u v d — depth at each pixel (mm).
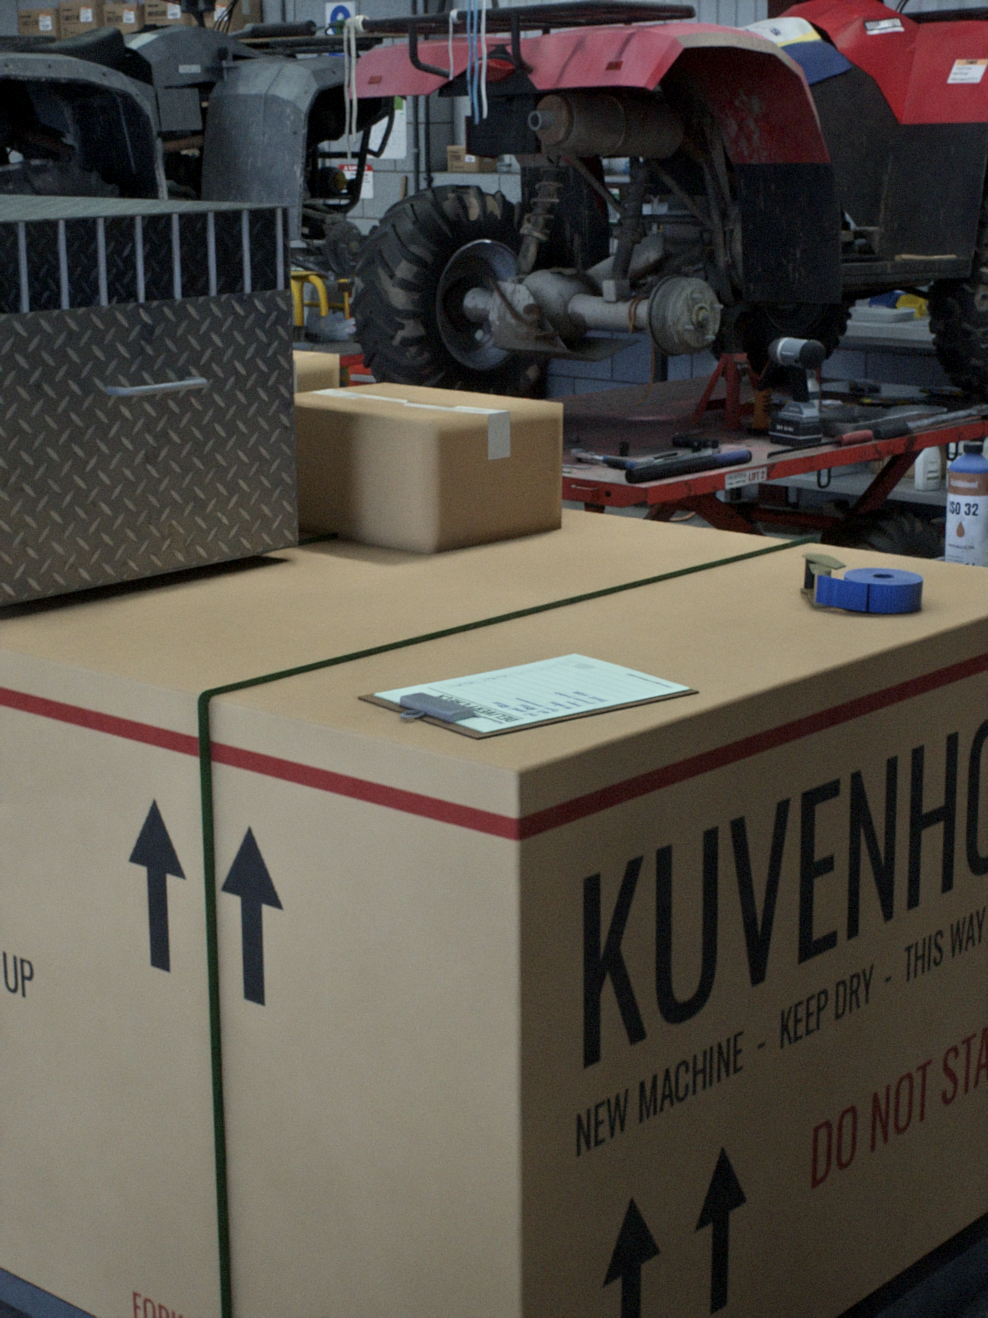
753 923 2746
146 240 3556
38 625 3042
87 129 7362
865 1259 3074
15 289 3794
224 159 7774
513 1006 2434
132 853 2816
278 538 3425
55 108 7374
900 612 3065
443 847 2460
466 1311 2569
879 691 2882
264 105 7642
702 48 5607
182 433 3255
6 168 6952
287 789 2608
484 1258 2534
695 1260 2764
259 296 3324
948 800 3057
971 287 6132
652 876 2580
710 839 2654
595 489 5276
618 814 2514
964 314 6156
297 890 2627
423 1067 2542
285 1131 2719
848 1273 3046
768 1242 2883
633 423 6179
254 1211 2786
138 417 3191
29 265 3758
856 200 6163
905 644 2912
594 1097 2559
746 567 3379
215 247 3455
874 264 5769
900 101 6221
